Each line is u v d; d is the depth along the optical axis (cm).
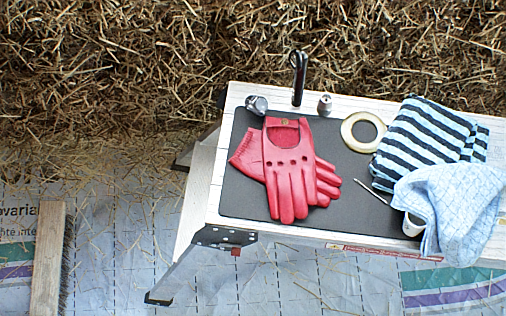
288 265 177.2
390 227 128.4
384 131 136.5
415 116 134.0
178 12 142.8
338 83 166.5
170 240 179.8
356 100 140.5
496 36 156.2
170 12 140.3
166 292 164.7
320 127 137.3
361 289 174.5
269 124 134.9
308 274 176.2
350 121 137.4
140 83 165.0
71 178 187.0
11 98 170.6
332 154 134.8
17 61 156.4
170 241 179.7
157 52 152.5
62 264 173.3
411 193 123.8
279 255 178.3
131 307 172.0
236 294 173.8
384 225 128.5
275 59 161.8
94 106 168.8
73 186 185.9
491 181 128.9
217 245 136.3
